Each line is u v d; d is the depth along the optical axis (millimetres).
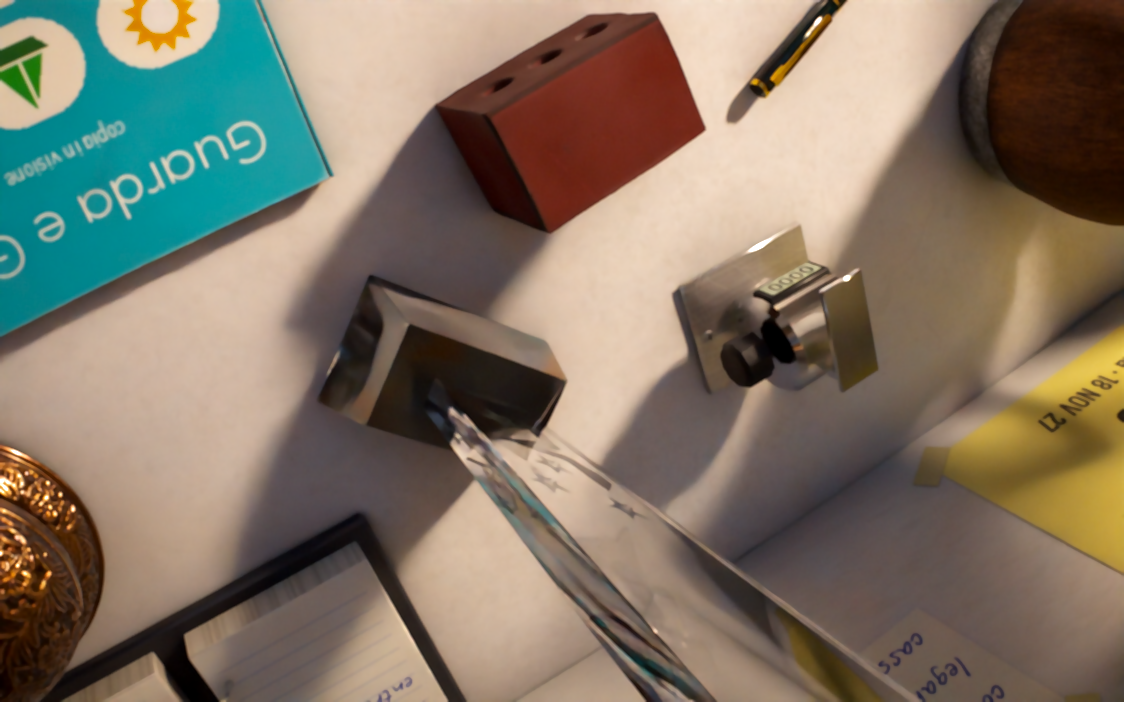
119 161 299
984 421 532
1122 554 414
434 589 418
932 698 384
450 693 429
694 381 450
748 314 418
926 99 467
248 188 322
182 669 364
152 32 292
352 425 377
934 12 454
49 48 278
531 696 458
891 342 506
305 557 375
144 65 294
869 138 457
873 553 471
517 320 397
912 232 490
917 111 467
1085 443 487
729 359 411
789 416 486
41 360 314
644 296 423
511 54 362
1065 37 406
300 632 365
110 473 337
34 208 291
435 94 353
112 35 286
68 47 281
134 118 298
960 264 515
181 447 347
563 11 366
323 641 371
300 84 329
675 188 414
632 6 379
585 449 433
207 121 309
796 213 449
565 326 409
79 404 324
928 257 501
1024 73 426
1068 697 360
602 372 425
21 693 286
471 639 435
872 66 445
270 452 364
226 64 306
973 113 468
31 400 316
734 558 499
